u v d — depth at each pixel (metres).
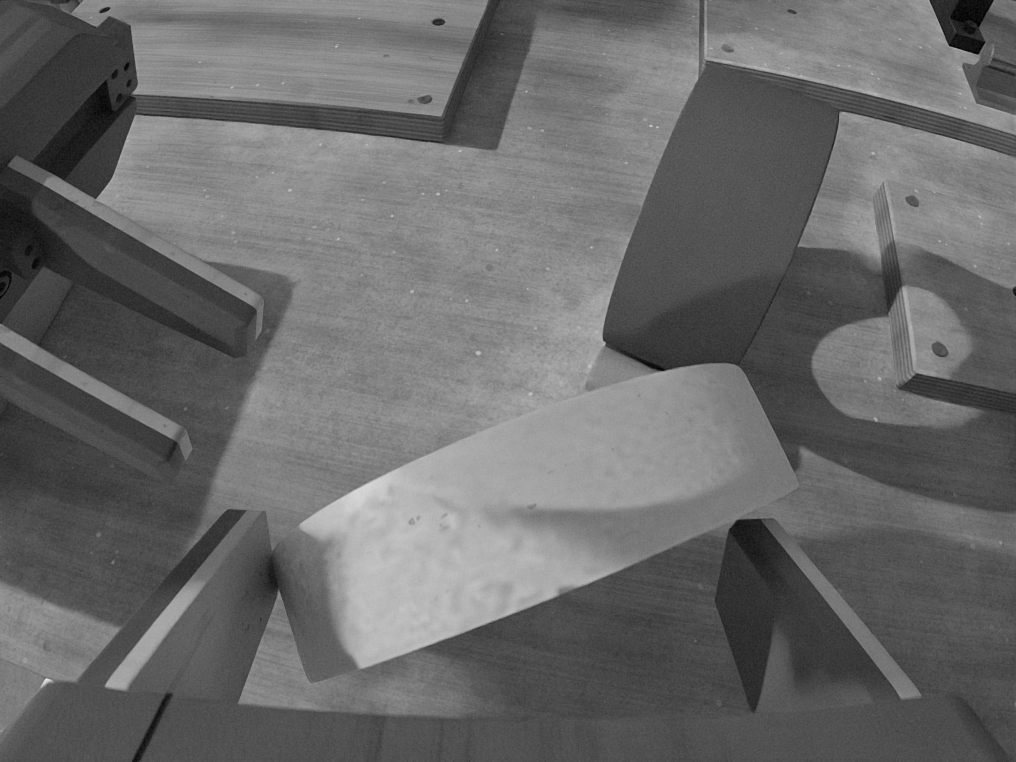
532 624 0.234
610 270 0.310
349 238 0.321
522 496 0.092
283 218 0.328
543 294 0.304
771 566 0.102
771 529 0.114
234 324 0.131
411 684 0.224
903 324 0.279
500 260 0.313
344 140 0.355
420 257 0.315
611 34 0.404
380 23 0.382
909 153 0.354
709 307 0.204
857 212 0.330
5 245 0.121
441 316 0.298
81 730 0.051
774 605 0.096
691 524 0.093
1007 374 0.261
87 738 0.051
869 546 0.245
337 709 0.220
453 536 0.093
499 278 0.308
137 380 0.284
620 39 0.401
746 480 0.101
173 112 0.367
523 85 0.377
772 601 0.097
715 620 0.233
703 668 0.225
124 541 0.248
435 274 0.310
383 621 0.095
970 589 0.234
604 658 0.228
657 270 0.205
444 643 0.231
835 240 0.320
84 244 0.122
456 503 0.094
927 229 0.302
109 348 0.292
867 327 0.295
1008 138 0.348
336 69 0.359
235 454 0.266
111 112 0.154
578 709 0.220
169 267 0.127
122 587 0.239
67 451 0.267
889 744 0.051
